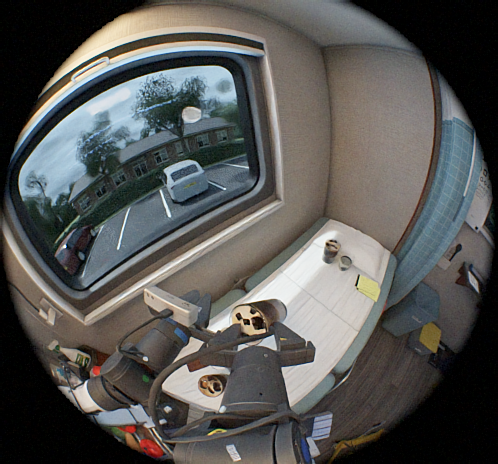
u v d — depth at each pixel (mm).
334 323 413
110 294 310
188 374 322
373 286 460
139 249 373
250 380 71
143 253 371
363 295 457
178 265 417
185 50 134
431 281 389
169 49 106
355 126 539
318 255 691
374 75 215
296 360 118
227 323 501
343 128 611
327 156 777
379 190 620
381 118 373
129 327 401
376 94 297
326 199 1028
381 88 245
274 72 311
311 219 994
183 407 177
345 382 209
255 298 578
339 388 463
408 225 503
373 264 503
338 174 831
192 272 520
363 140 551
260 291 600
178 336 152
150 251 374
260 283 632
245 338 68
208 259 544
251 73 276
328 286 547
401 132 317
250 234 634
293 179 653
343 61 277
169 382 277
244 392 57
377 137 465
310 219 981
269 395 53
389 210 606
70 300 174
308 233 834
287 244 912
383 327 711
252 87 315
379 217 692
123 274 324
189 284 536
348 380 211
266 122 409
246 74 288
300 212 837
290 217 786
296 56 291
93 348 248
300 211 831
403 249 578
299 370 308
